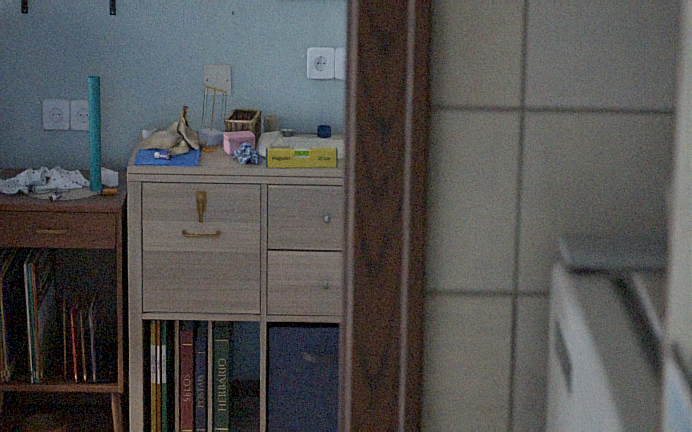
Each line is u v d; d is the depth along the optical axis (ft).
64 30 18.267
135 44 18.307
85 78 18.372
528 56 5.486
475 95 5.511
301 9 18.259
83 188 17.810
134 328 17.499
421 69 5.428
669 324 3.510
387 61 5.438
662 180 5.575
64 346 17.803
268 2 18.239
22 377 17.866
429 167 5.553
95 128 17.577
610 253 5.280
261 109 18.466
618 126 5.537
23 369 18.063
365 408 5.665
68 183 17.722
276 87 18.421
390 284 5.583
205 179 17.200
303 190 17.245
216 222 17.297
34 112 18.437
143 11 18.239
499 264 5.622
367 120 5.475
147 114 18.459
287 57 18.358
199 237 17.325
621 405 4.381
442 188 5.568
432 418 5.722
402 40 5.426
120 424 17.820
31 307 17.567
